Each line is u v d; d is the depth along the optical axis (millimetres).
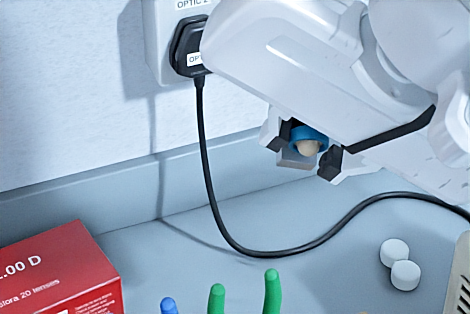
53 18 779
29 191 851
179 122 893
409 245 891
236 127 925
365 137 534
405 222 918
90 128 855
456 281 722
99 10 793
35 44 786
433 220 920
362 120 524
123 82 842
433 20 438
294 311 821
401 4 449
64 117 837
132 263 874
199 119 826
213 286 630
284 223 919
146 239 902
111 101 848
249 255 872
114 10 799
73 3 779
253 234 906
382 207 938
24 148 837
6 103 805
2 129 817
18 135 827
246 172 941
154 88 859
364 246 890
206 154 839
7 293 722
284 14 475
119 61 828
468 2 424
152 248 891
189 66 782
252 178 949
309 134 565
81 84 825
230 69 515
